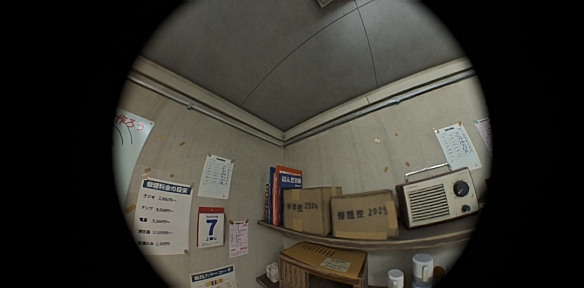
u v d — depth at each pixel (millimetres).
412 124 376
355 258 287
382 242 185
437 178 185
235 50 330
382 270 267
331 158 609
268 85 526
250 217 516
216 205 402
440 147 278
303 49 366
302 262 308
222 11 185
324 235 289
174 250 195
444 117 278
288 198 434
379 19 221
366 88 544
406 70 390
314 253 367
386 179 400
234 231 420
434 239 115
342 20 252
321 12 233
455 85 240
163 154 271
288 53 379
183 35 201
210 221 339
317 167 650
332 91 581
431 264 124
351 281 195
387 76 450
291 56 393
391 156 412
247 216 505
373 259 310
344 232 264
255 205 567
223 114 544
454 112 246
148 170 212
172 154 302
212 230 330
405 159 369
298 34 308
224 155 506
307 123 778
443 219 143
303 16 247
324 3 187
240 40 298
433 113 315
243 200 520
